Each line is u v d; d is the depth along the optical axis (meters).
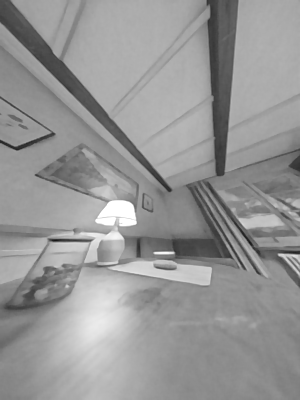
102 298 0.170
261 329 0.105
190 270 0.329
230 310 0.135
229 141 1.531
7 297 0.178
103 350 0.086
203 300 0.160
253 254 1.087
